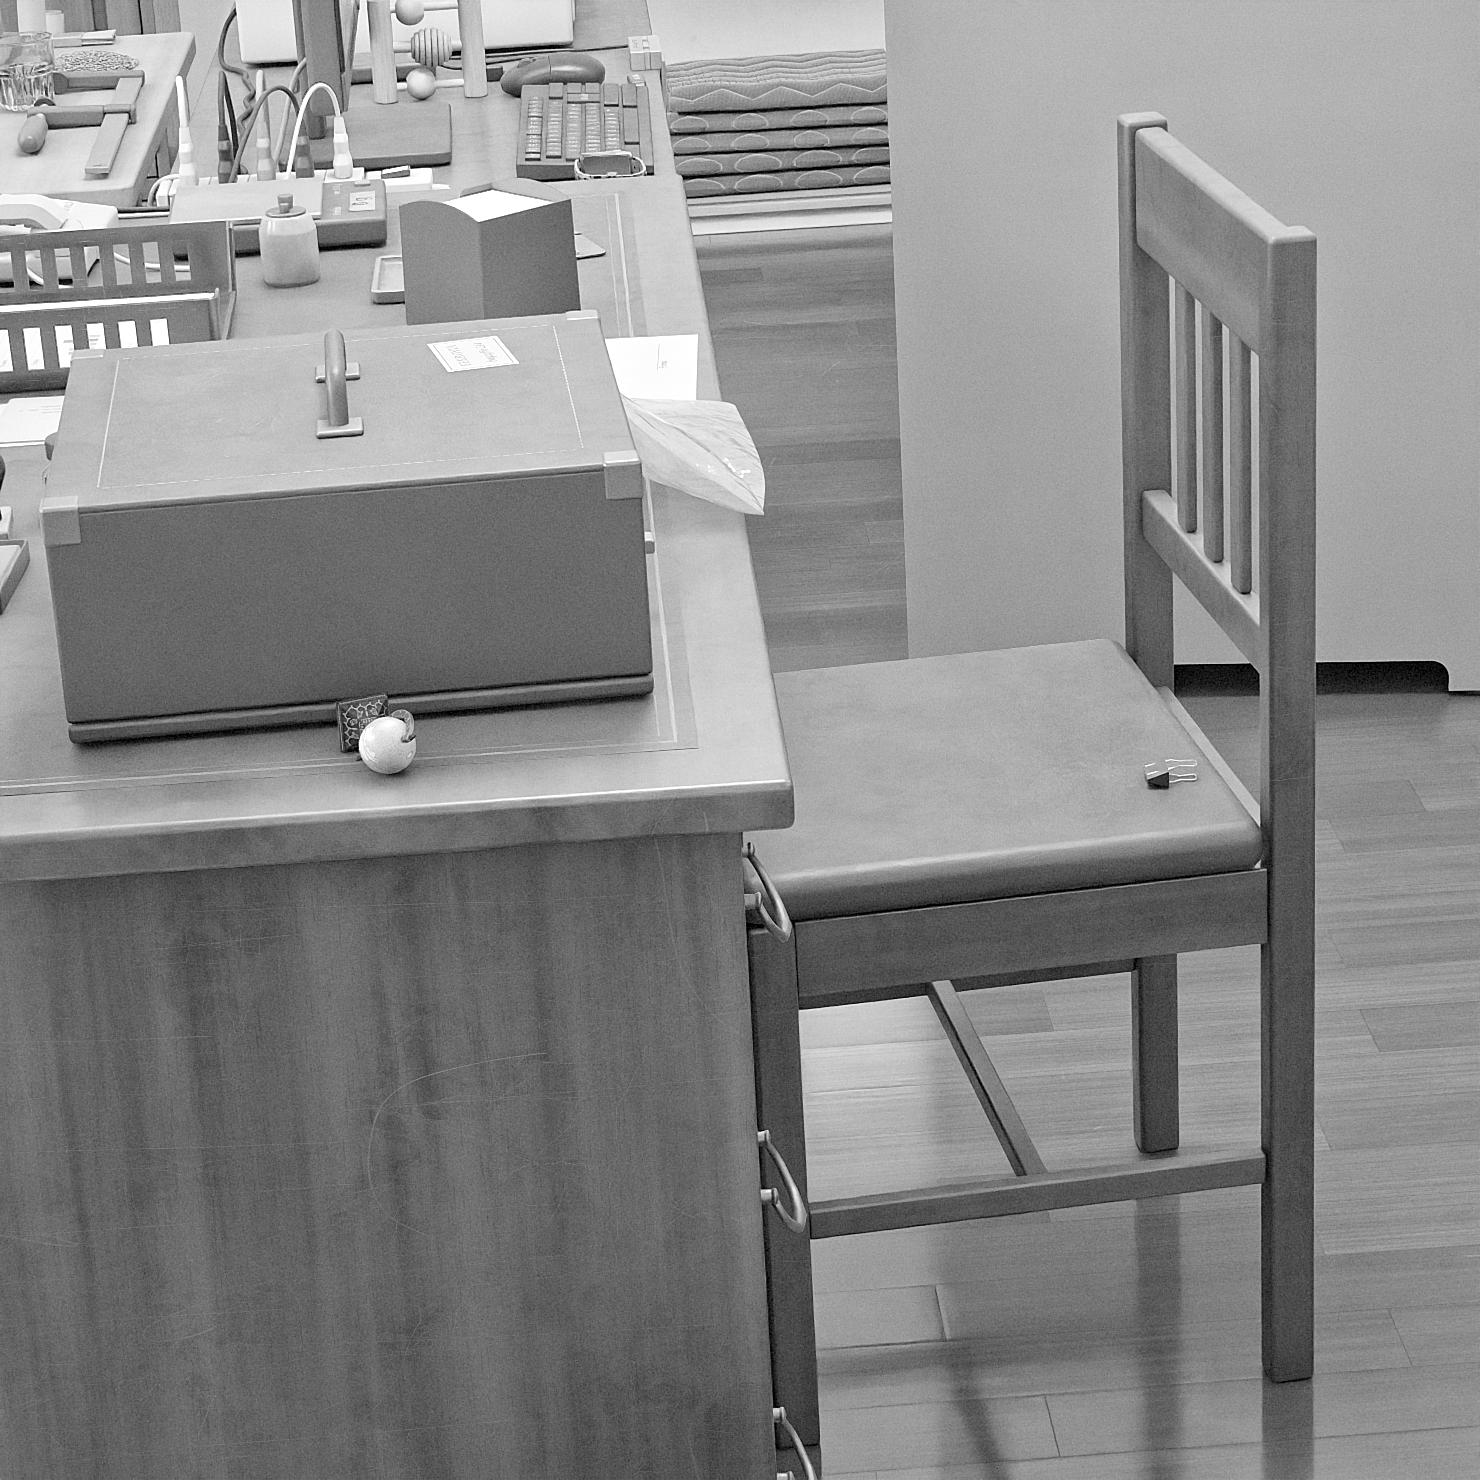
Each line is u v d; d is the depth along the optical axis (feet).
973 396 13.752
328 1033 7.140
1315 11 13.131
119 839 6.888
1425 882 12.468
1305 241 8.576
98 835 6.886
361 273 10.553
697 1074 7.214
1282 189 13.368
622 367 9.529
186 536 7.120
